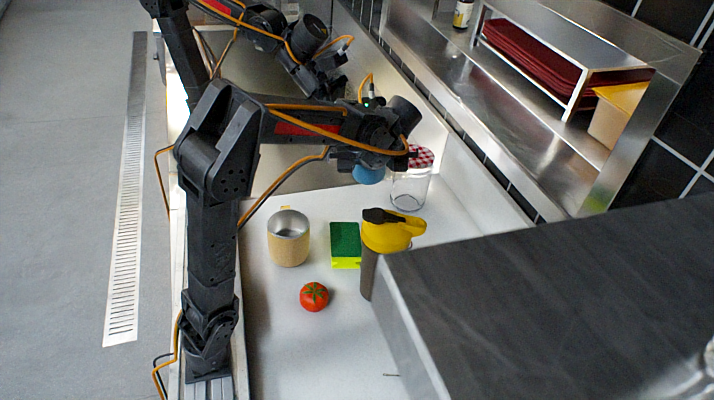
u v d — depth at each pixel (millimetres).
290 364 788
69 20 4052
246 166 511
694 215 288
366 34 1627
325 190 1151
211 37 1814
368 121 658
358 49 1724
